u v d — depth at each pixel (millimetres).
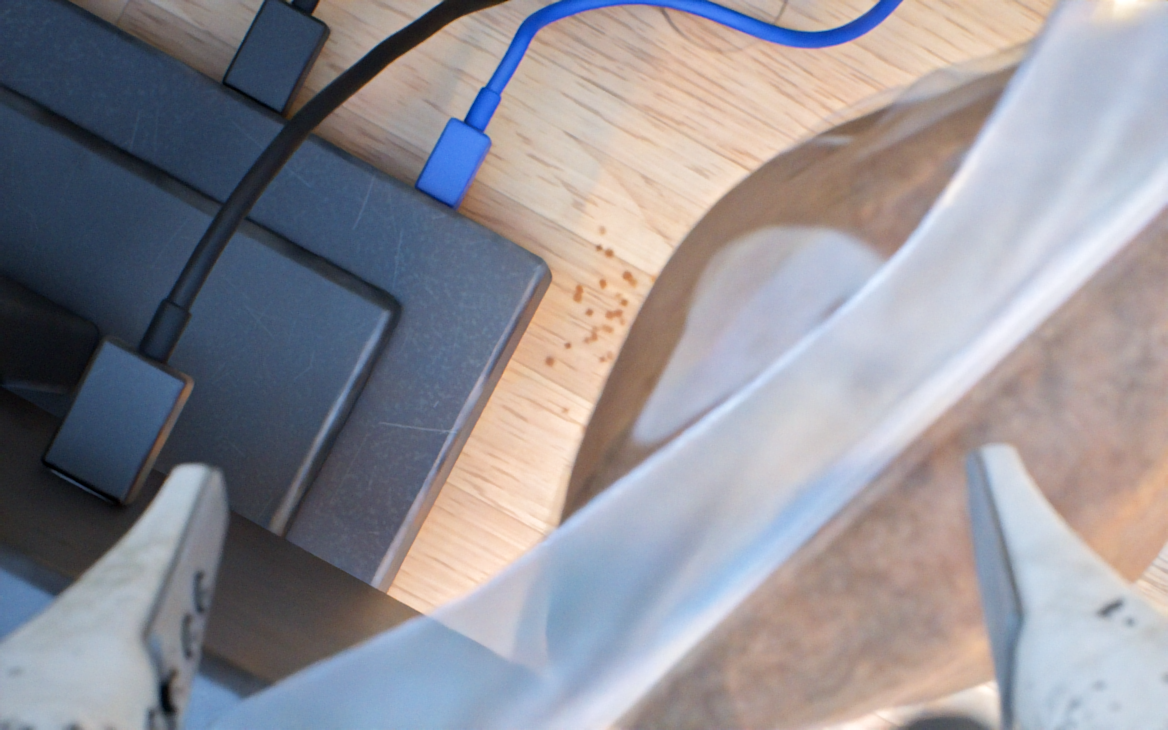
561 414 787
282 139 542
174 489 250
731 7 778
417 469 739
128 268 717
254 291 720
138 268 718
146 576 234
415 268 733
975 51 783
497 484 788
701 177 782
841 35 753
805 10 779
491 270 735
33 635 223
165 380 531
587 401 787
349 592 616
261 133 727
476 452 787
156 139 726
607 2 765
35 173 714
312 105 550
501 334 736
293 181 729
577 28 776
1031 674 221
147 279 718
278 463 725
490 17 775
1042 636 223
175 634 231
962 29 782
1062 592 229
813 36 764
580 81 778
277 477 725
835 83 782
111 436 532
